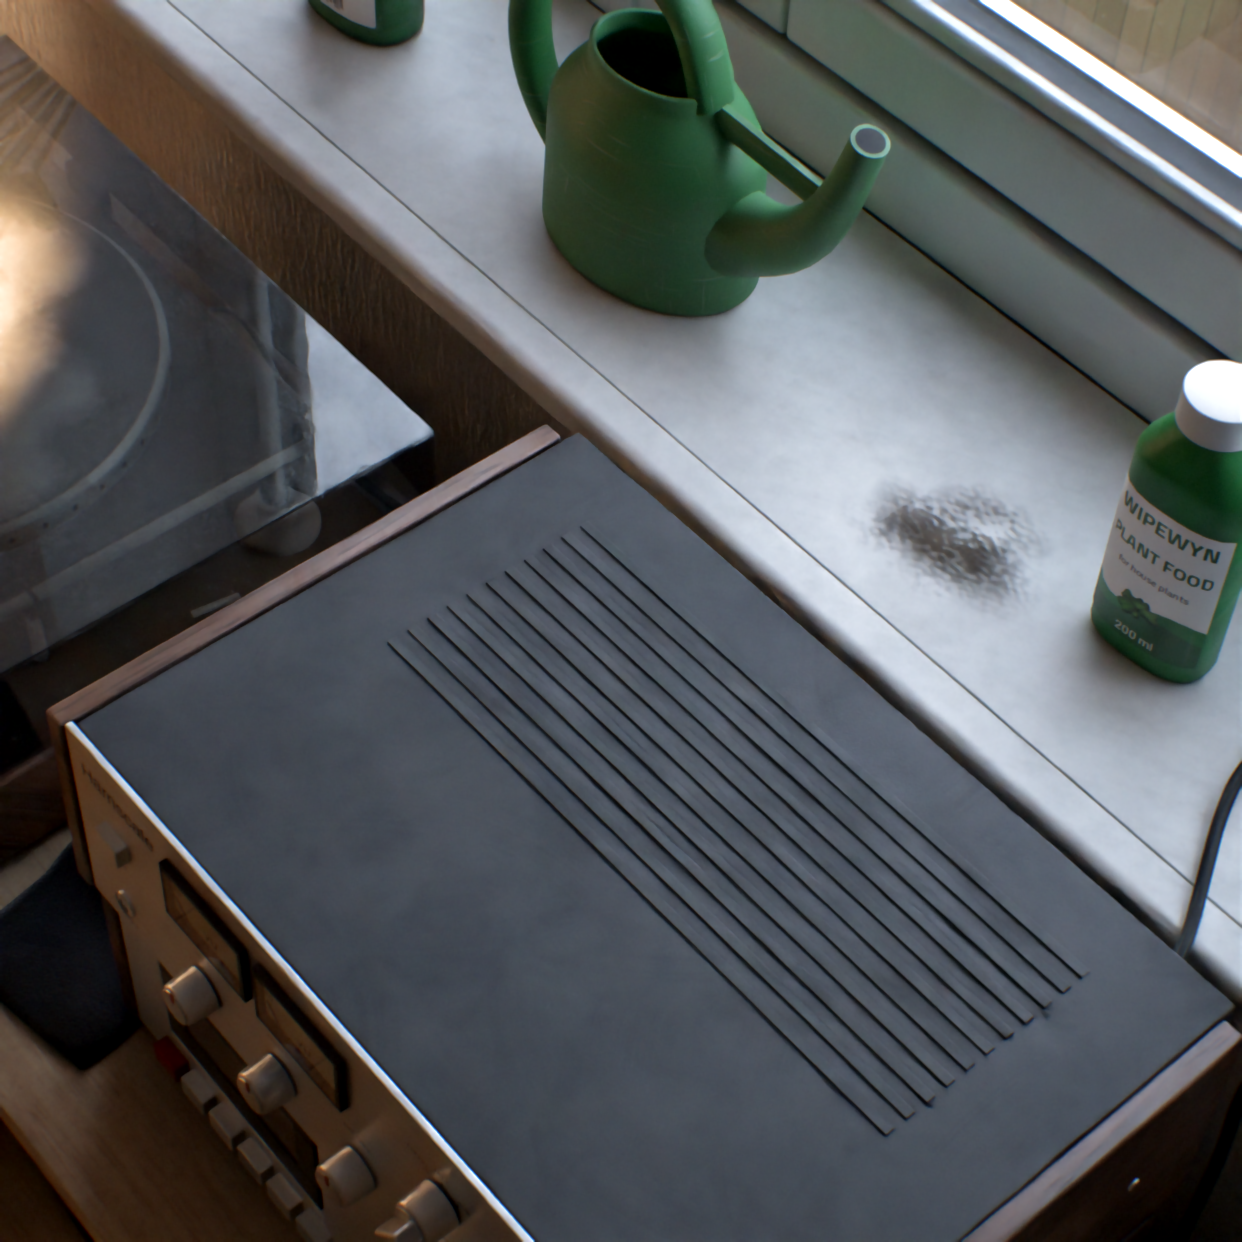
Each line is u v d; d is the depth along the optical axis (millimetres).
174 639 1093
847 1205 933
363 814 1039
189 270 1732
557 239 1395
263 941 994
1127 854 1153
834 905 1018
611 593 1124
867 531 1277
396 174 1444
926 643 1230
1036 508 1292
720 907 1017
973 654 1227
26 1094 1233
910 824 1047
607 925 1009
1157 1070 976
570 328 1366
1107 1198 991
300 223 1557
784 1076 967
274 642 1097
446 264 1396
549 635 1105
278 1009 1013
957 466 1309
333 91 1491
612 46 1376
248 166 1576
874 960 1003
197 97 1508
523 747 1066
